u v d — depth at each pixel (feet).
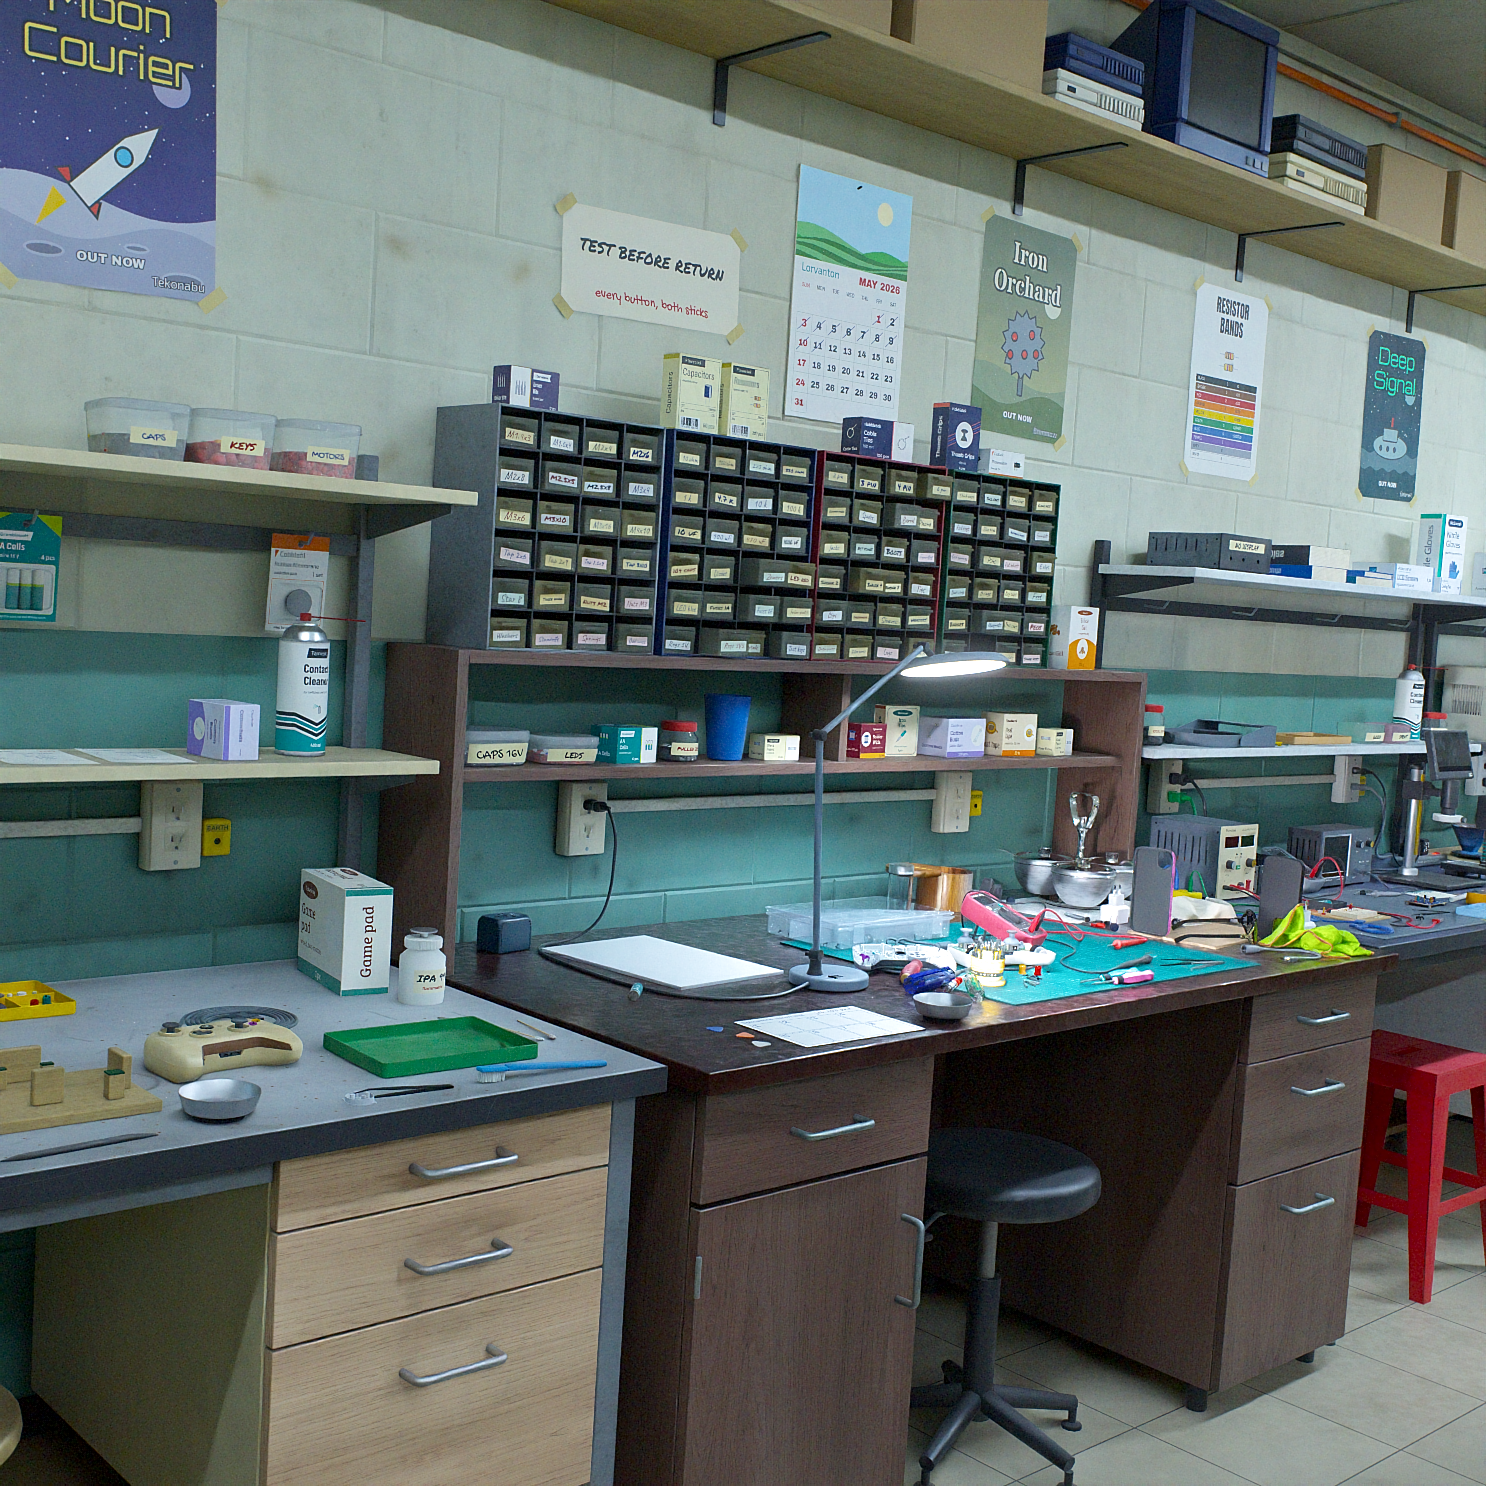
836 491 9.735
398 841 8.341
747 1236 7.036
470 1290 6.373
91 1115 5.649
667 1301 6.991
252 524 7.920
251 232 7.781
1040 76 9.910
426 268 8.377
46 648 7.366
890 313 10.457
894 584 9.954
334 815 8.341
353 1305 6.051
